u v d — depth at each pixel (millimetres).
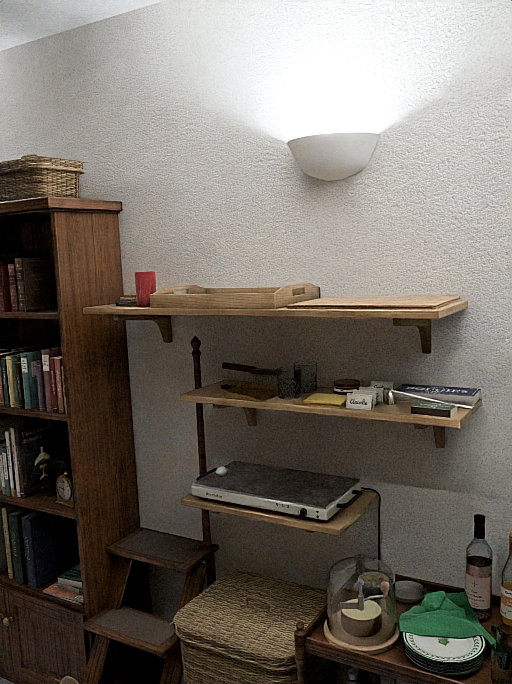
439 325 1944
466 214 1859
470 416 1786
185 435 2506
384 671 1639
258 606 2140
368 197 2000
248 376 2319
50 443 2682
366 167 1990
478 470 1945
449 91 1835
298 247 2147
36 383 2502
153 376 2547
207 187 2296
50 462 2655
